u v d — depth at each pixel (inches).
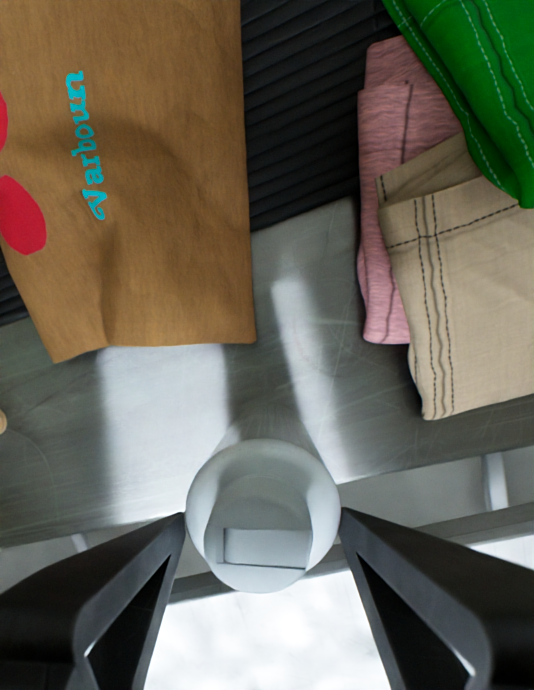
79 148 7.68
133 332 8.65
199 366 10.34
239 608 11.06
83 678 3.18
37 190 7.90
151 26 7.50
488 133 6.92
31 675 3.02
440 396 8.75
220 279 8.63
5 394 11.67
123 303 8.45
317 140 8.25
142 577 4.31
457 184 7.52
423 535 4.02
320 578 10.29
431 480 42.82
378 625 4.30
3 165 7.85
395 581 3.78
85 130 7.80
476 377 8.53
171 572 5.33
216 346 10.10
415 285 7.90
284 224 8.98
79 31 7.32
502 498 34.72
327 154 8.29
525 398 9.14
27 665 3.10
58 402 11.43
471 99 6.87
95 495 12.16
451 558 3.44
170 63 7.54
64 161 7.64
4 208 8.41
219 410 10.60
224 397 10.46
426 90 7.28
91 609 3.24
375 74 7.65
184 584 12.51
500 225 7.54
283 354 9.85
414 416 9.71
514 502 41.89
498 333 8.13
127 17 7.50
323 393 9.95
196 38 7.48
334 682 11.22
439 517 43.89
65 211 8.07
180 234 8.20
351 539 4.97
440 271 7.84
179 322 8.70
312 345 9.66
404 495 43.88
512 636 2.47
